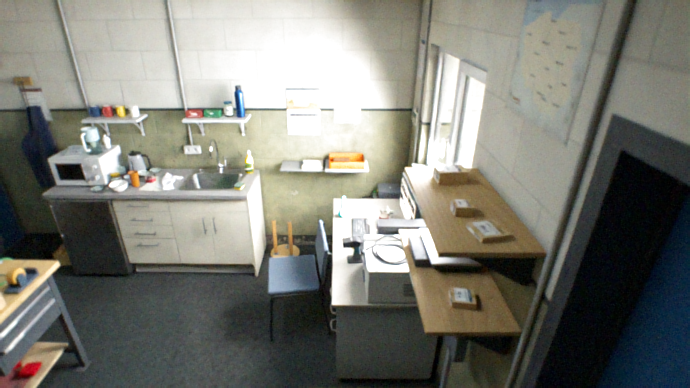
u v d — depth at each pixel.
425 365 2.570
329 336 3.034
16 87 3.421
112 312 3.252
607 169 0.966
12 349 2.107
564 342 1.219
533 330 1.336
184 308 3.304
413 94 3.436
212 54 3.291
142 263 3.712
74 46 3.261
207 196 3.254
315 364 2.796
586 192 1.050
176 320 3.177
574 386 1.318
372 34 3.211
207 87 3.419
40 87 3.420
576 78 1.095
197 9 3.130
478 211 1.500
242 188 3.362
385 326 2.408
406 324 2.399
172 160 3.741
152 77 3.381
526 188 1.397
